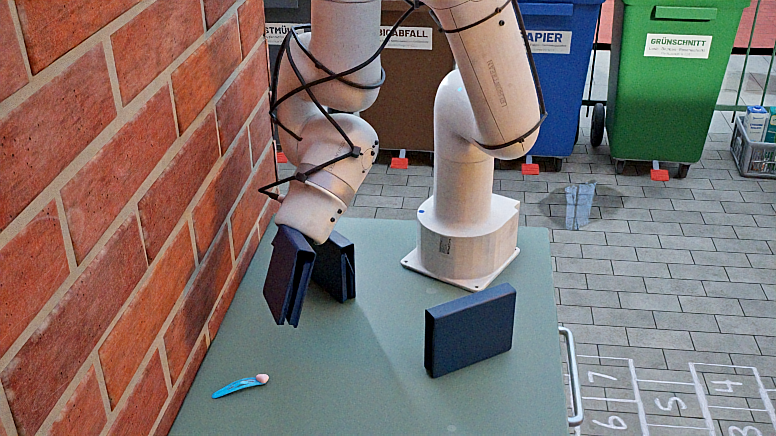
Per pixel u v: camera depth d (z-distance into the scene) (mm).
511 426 889
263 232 1246
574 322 2677
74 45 637
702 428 2260
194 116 914
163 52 821
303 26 978
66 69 631
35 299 602
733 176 3571
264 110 1220
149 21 782
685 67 3226
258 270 1157
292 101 979
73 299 656
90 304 686
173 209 865
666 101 3316
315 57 930
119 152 729
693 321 2678
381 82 948
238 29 1072
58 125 622
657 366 2486
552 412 908
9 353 574
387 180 3558
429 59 3331
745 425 2269
